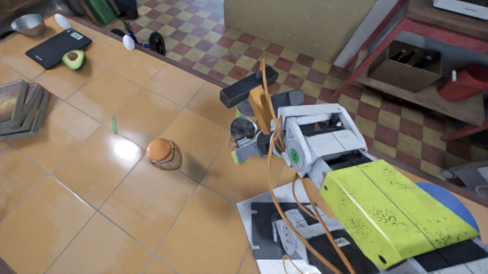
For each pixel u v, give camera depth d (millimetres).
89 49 729
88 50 726
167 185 480
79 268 393
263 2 1803
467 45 1000
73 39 729
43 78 651
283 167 508
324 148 188
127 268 394
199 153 524
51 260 399
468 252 112
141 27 2214
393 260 118
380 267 130
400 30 1086
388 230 124
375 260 133
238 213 450
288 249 321
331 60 1930
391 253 118
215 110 597
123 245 414
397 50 1463
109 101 607
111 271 392
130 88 636
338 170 170
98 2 2029
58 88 630
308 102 1706
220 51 2029
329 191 173
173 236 424
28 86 557
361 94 1766
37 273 388
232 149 527
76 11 2112
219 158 518
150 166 503
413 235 120
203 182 485
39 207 449
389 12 1359
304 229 269
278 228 359
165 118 579
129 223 436
